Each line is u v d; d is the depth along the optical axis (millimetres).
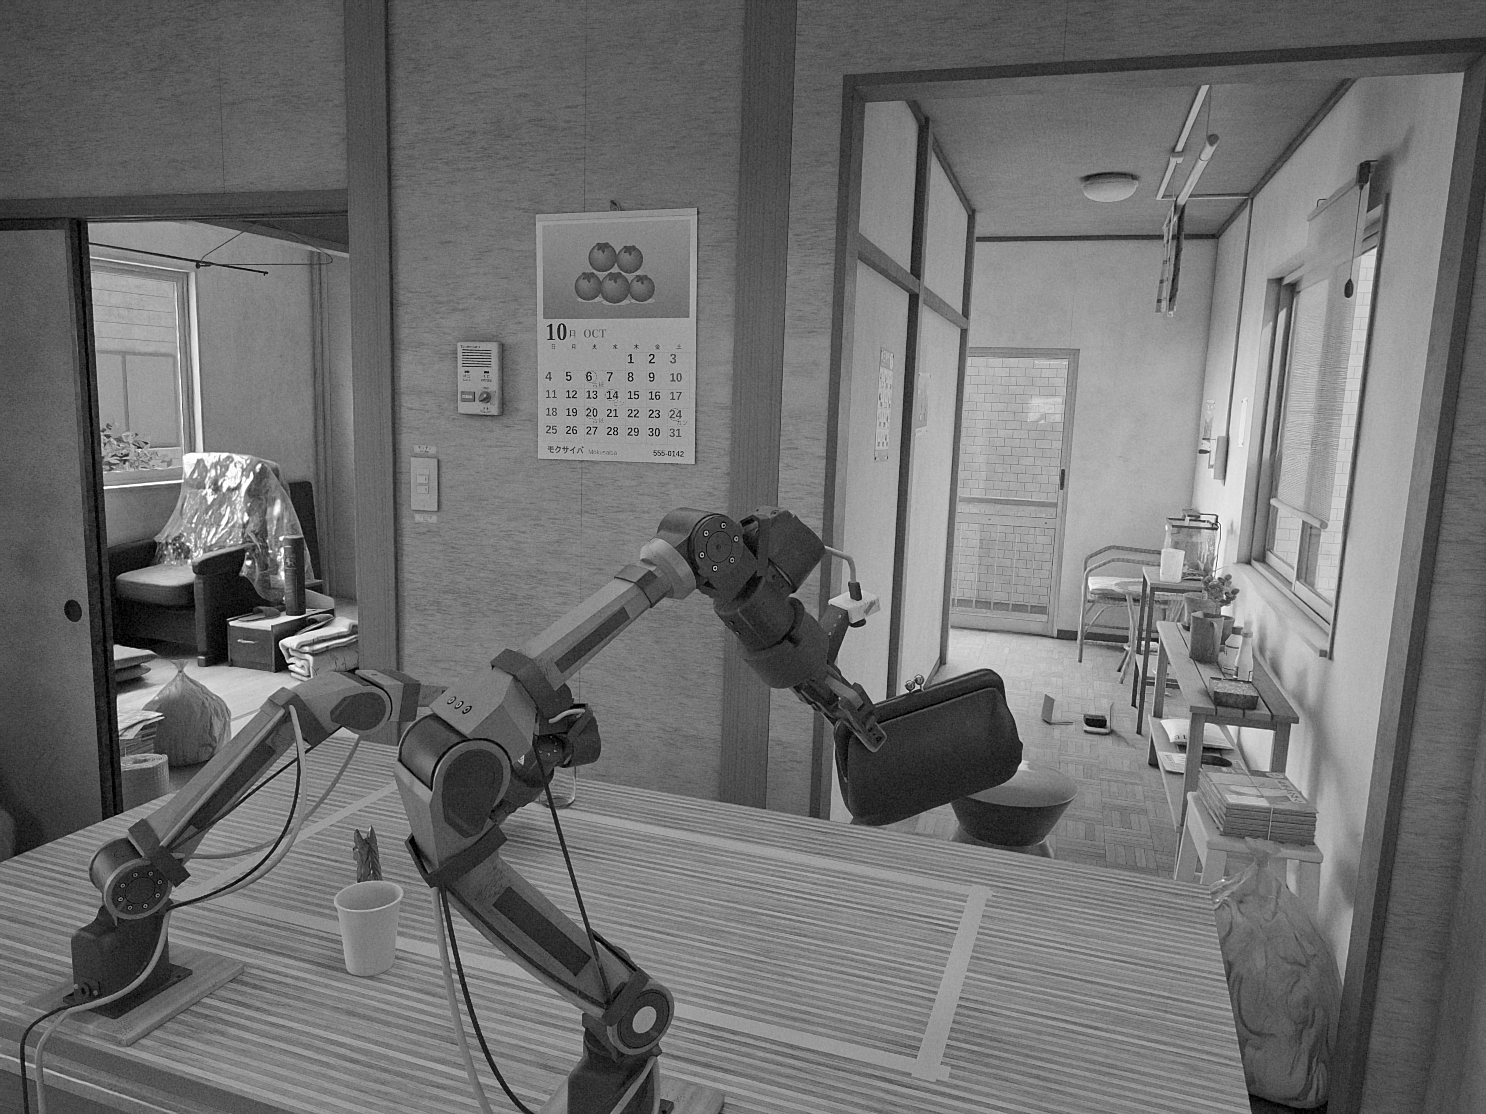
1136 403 6135
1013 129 3773
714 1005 1143
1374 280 2636
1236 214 5130
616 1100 873
